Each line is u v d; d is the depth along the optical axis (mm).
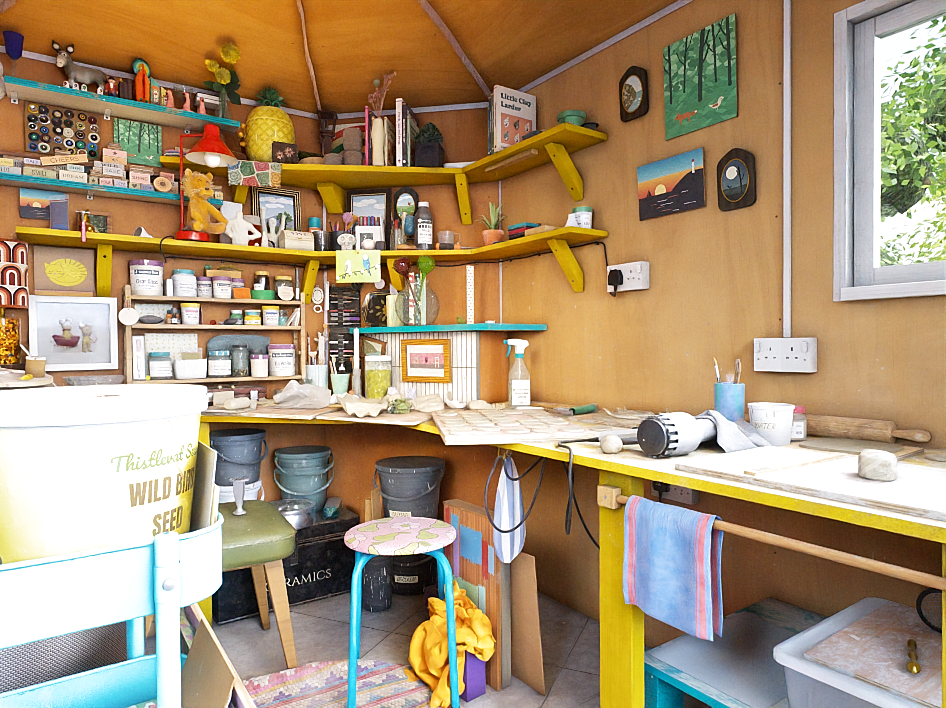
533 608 1693
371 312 2640
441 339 2411
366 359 2521
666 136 1877
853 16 1443
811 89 1524
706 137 1770
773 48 1602
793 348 1536
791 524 1583
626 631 1222
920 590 1349
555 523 2331
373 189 2662
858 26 1462
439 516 2662
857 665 1012
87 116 2209
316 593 2347
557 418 1691
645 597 1137
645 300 1961
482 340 2366
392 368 2595
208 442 2123
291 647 1746
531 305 2427
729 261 1716
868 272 1453
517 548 1623
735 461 1123
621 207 2037
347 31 2241
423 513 2391
